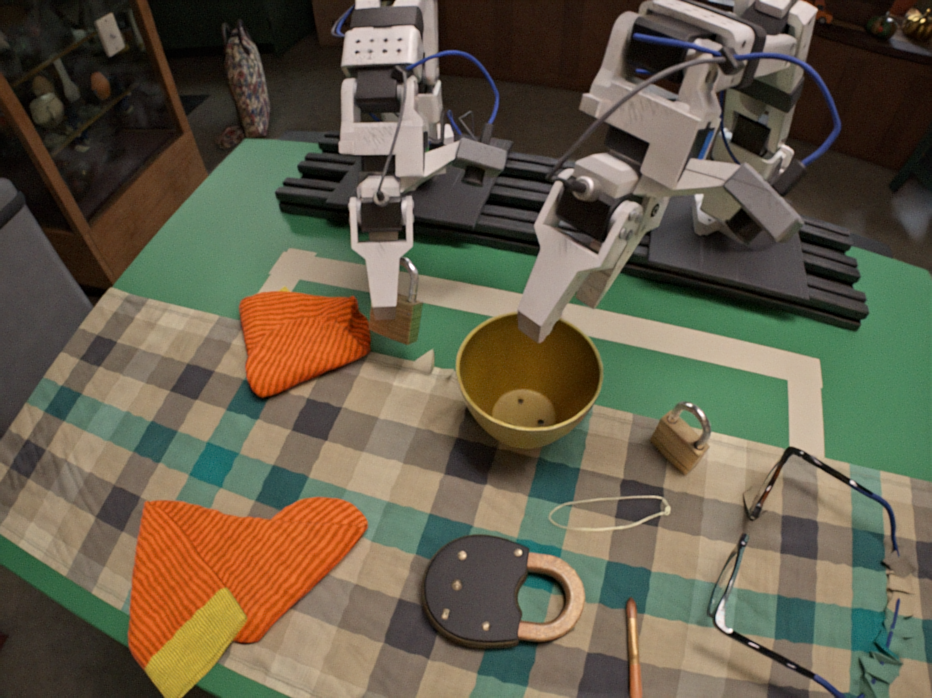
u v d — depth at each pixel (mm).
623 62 243
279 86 2294
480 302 510
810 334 481
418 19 354
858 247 561
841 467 397
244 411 446
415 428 433
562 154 1868
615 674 321
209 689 316
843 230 528
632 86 239
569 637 337
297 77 2340
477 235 548
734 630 331
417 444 425
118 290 536
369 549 376
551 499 396
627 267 520
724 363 463
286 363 448
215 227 592
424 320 499
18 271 883
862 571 345
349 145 365
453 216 529
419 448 423
